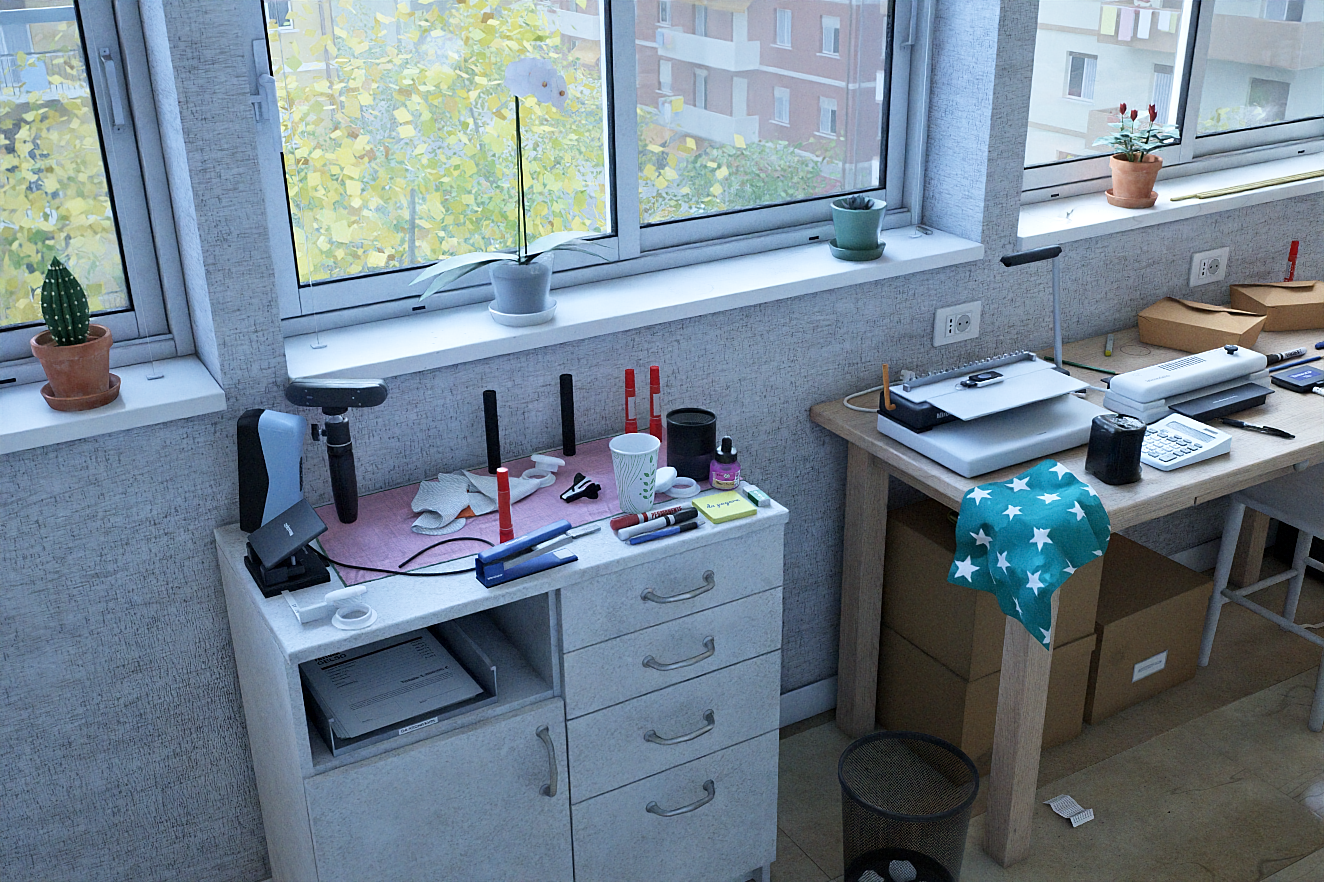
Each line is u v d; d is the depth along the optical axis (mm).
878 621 2764
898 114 2757
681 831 2266
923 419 2378
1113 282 2947
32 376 2067
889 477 2812
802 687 2890
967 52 2625
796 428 2637
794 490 2692
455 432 2263
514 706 2023
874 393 2672
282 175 2153
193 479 2064
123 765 2172
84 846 2188
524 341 2250
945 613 2615
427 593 1898
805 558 2773
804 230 2707
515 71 2135
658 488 2153
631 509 2108
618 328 2334
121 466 2002
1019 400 2386
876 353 2673
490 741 1995
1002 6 2527
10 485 1932
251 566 1948
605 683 2068
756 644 2200
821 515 2753
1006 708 2379
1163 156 3155
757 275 2529
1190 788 2688
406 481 2249
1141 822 2598
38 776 2106
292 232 2195
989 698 2654
